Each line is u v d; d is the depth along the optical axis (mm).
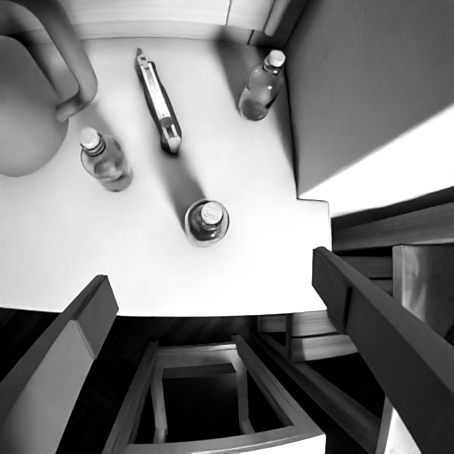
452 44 91
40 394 52
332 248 489
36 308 248
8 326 938
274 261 296
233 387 835
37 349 61
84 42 283
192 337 1072
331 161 234
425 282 297
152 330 1049
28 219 255
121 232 272
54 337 66
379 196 286
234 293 285
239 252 290
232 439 387
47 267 254
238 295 286
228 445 370
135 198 277
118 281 266
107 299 101
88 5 214
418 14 106
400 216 311
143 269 272
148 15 244
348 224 508
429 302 296
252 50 321
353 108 192
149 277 272
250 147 304
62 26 128
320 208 311
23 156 222
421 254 299
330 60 217
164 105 275
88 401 968
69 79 276
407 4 111
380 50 148
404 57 127
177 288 276
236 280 287
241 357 871
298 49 286
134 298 268
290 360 672
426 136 135
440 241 257
